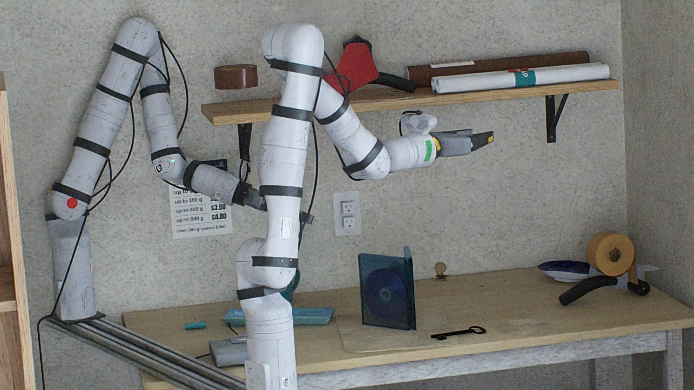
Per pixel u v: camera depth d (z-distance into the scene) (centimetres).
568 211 455.7
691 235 417.1
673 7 414.0
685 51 409.4
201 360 388.8
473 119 446.0
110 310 435.7
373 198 444.4
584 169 454.6
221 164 434.3
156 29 414.0
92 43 423.1
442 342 389.7
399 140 358.6
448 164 446.8
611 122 453.8
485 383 459.6
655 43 427.5
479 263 453.3
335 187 441.9
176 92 429.4
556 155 452.3
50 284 431.5
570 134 452.1
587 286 415.4
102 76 412.3
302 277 444.3
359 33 436.0
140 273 435.6
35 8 418.9
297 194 333.8
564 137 451.9
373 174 350.2
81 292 415.9
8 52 419.5
